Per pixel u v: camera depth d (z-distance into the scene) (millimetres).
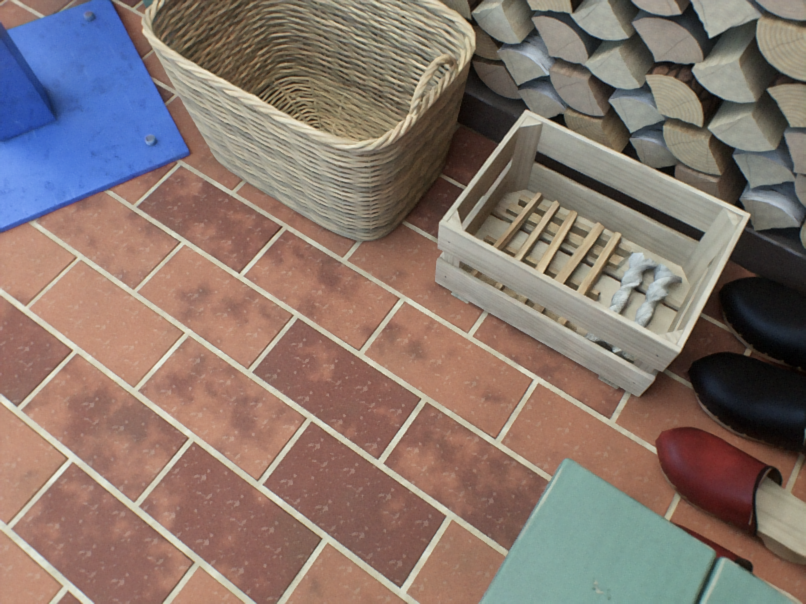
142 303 1014
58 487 885
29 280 1033
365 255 1048
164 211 1091
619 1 849
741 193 997
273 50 1180
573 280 994
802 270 965
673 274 987
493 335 982
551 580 409
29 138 1150
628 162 915
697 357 963
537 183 1061
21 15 1315
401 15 994
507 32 947
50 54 1245
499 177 1022
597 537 421
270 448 907
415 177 987
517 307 923
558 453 900
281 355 970
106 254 1054
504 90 1072
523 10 945
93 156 1131
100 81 1212
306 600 819
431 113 890
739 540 846
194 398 941
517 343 976
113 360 970
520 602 404
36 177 1111
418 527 858
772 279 1013
